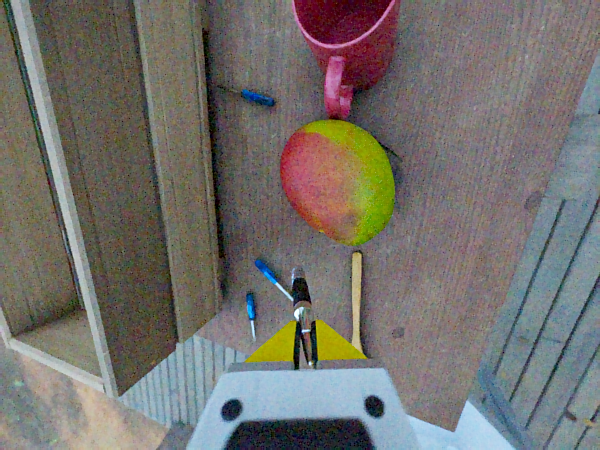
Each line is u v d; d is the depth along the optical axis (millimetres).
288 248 325
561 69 196
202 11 277
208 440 58
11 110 258
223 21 281
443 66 222
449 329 277
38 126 285
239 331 394
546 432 994
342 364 95
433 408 308
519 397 997
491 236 241
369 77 219
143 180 223
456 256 256
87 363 241
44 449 3129
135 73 206
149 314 244
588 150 226
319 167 182
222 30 284
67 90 164
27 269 282
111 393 218
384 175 185
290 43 262
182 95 256
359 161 179
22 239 276
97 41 178
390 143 252
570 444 974
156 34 221
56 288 310
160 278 252
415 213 260
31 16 144
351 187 177
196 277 305
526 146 215
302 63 263
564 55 194
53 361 246
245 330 388
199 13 267
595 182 764
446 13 212
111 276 204
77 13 165
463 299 264
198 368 1687
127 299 220
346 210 183
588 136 224
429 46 222
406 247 272
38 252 290
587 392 910
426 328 286
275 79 277
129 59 201
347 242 199
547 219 826
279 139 292
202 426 62
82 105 173
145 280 236
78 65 168
